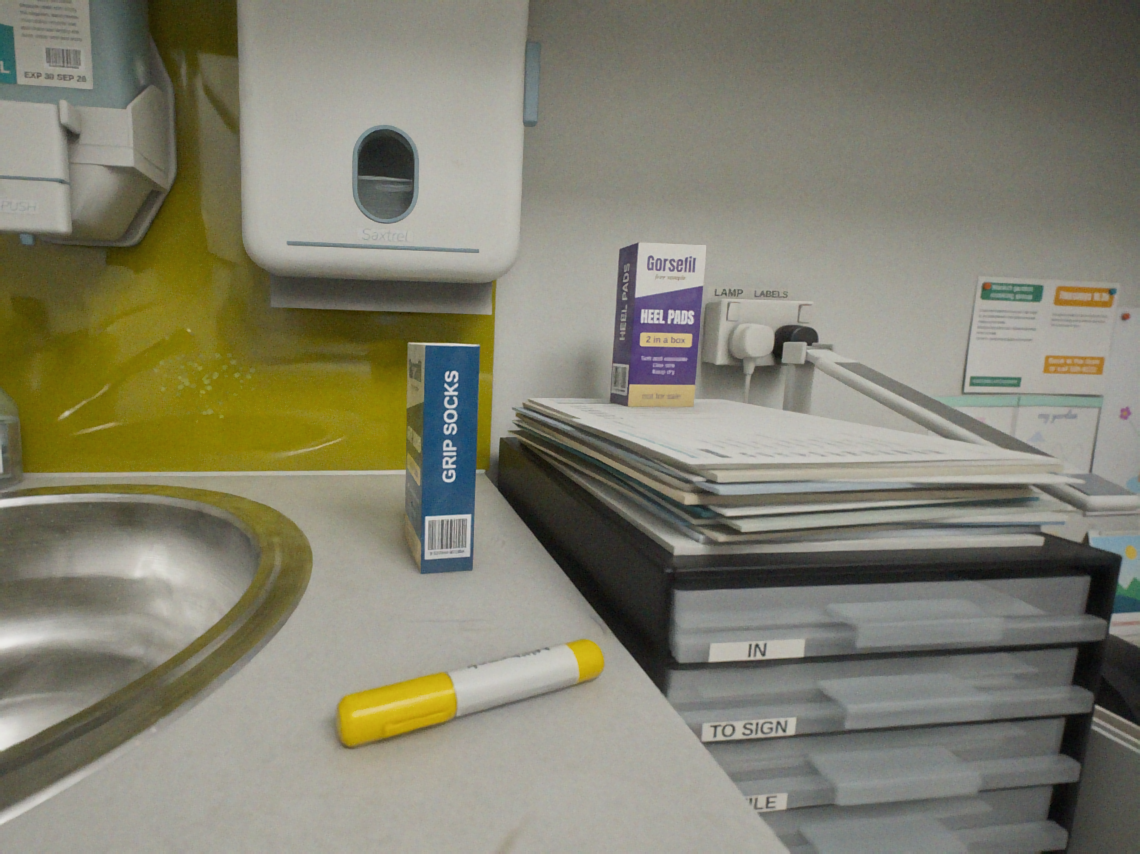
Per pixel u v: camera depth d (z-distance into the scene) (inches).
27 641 18.48
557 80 22.52
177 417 22.17
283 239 17.89
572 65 22.52
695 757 7.76
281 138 17.49
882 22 23.88
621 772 7.46
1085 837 12.11
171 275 21.46
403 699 7.96
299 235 17.93
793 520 10.33
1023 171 25.61
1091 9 24.99
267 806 6.80
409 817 6.69
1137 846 11.31
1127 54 25.49
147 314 21.54
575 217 23.34
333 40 17.31
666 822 6.70
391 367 22.96
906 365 26.17
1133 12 25.26
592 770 7.49
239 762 7.49
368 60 17.51
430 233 18.43
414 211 18.27
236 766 7.42
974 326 26.27
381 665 9.77
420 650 10.27
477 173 18.37
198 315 21.77
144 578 19.45
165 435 22.21
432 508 13.37
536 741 8.00
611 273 23.84
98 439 21.91
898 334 25.91
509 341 23.67
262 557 14.14
